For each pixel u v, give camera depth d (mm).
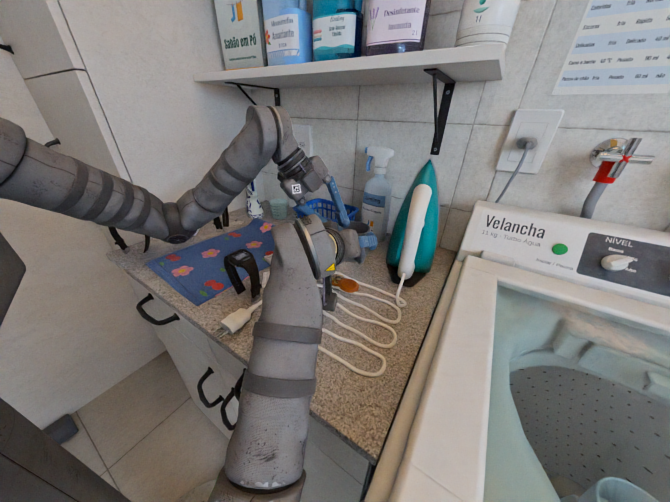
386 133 645
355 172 744
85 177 376
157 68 603
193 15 634
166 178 691
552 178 501
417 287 525
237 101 802
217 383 617
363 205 689
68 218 883
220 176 473
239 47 646
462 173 586
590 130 444
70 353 1002
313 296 256
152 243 669
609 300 367
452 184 609
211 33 681
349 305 470
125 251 628
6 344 844
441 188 627
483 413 223
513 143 503
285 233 268
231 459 205
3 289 229
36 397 952
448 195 625
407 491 174
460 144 564
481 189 579
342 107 682
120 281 1079
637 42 379
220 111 765
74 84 525
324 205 866
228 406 660
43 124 774
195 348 590
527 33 438
